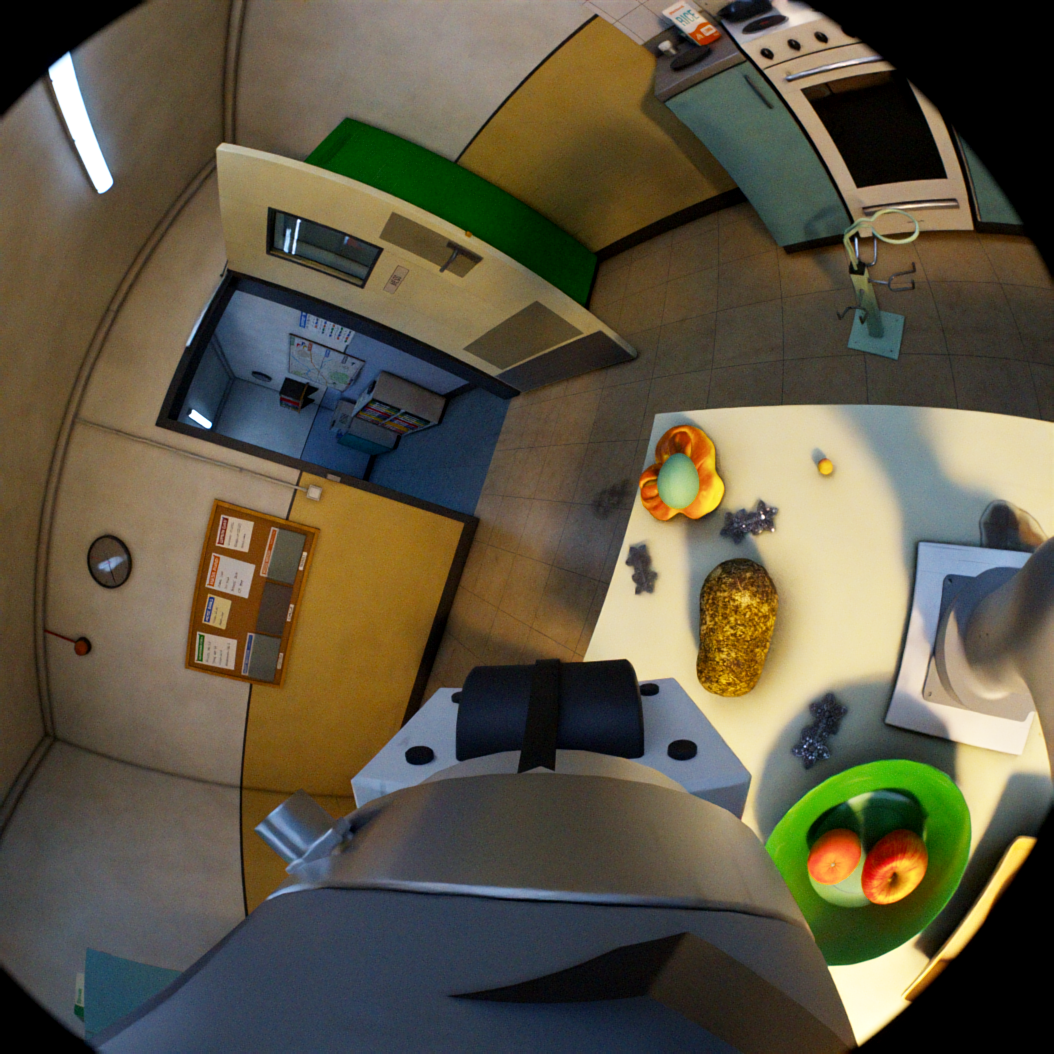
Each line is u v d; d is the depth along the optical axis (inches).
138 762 67.88
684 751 2.31
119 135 17.91
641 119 35.79
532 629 74.04
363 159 51.79
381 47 27.04
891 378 24.83
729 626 13.72
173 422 65.73
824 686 11.39
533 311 62.56
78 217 24.15
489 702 3.00
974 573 5.88
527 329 69.32
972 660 4.14
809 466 14.28
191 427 67.99
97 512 59.72
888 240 12.34
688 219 56.71
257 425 210.65
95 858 33.92
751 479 17.24
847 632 11.14
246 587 79.01
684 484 17.34
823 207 23.26
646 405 62.39
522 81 34.14
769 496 16.14
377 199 40.48
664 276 62.90
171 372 63.29
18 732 38.37
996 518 5.11
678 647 18.86
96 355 52.09
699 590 18.72
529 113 42.15
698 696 16.86
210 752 78.27
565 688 2.96
